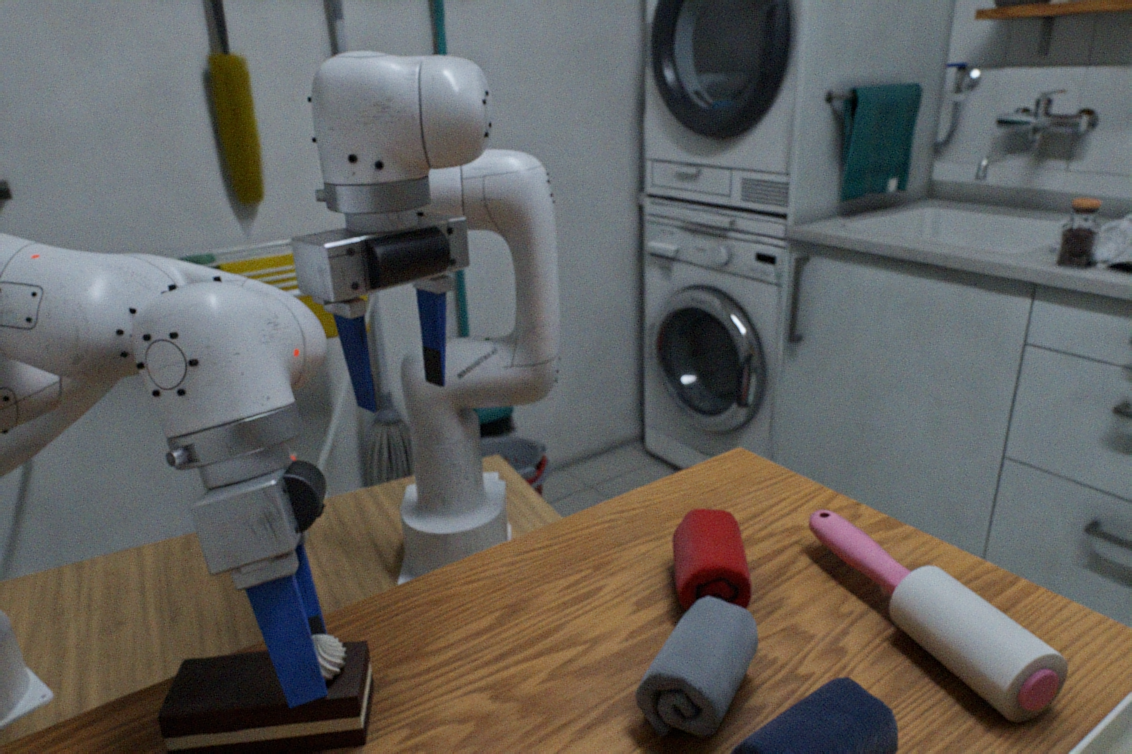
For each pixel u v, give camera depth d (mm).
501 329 2464
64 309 478
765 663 565
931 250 1710
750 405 2309
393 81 544
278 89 1902
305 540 543
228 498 442
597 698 540
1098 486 1566
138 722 535
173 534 2059
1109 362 1496
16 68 1611
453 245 636
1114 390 1501
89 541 1946
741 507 762
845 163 2011
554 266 838
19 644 867
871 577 618
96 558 1017
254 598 471
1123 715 486
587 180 2492
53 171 1694
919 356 1814
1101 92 1921
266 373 483
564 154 2416
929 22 2101
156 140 1786
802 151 1960
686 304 2410
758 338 2276
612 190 2559
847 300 1936
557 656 579
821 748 430
